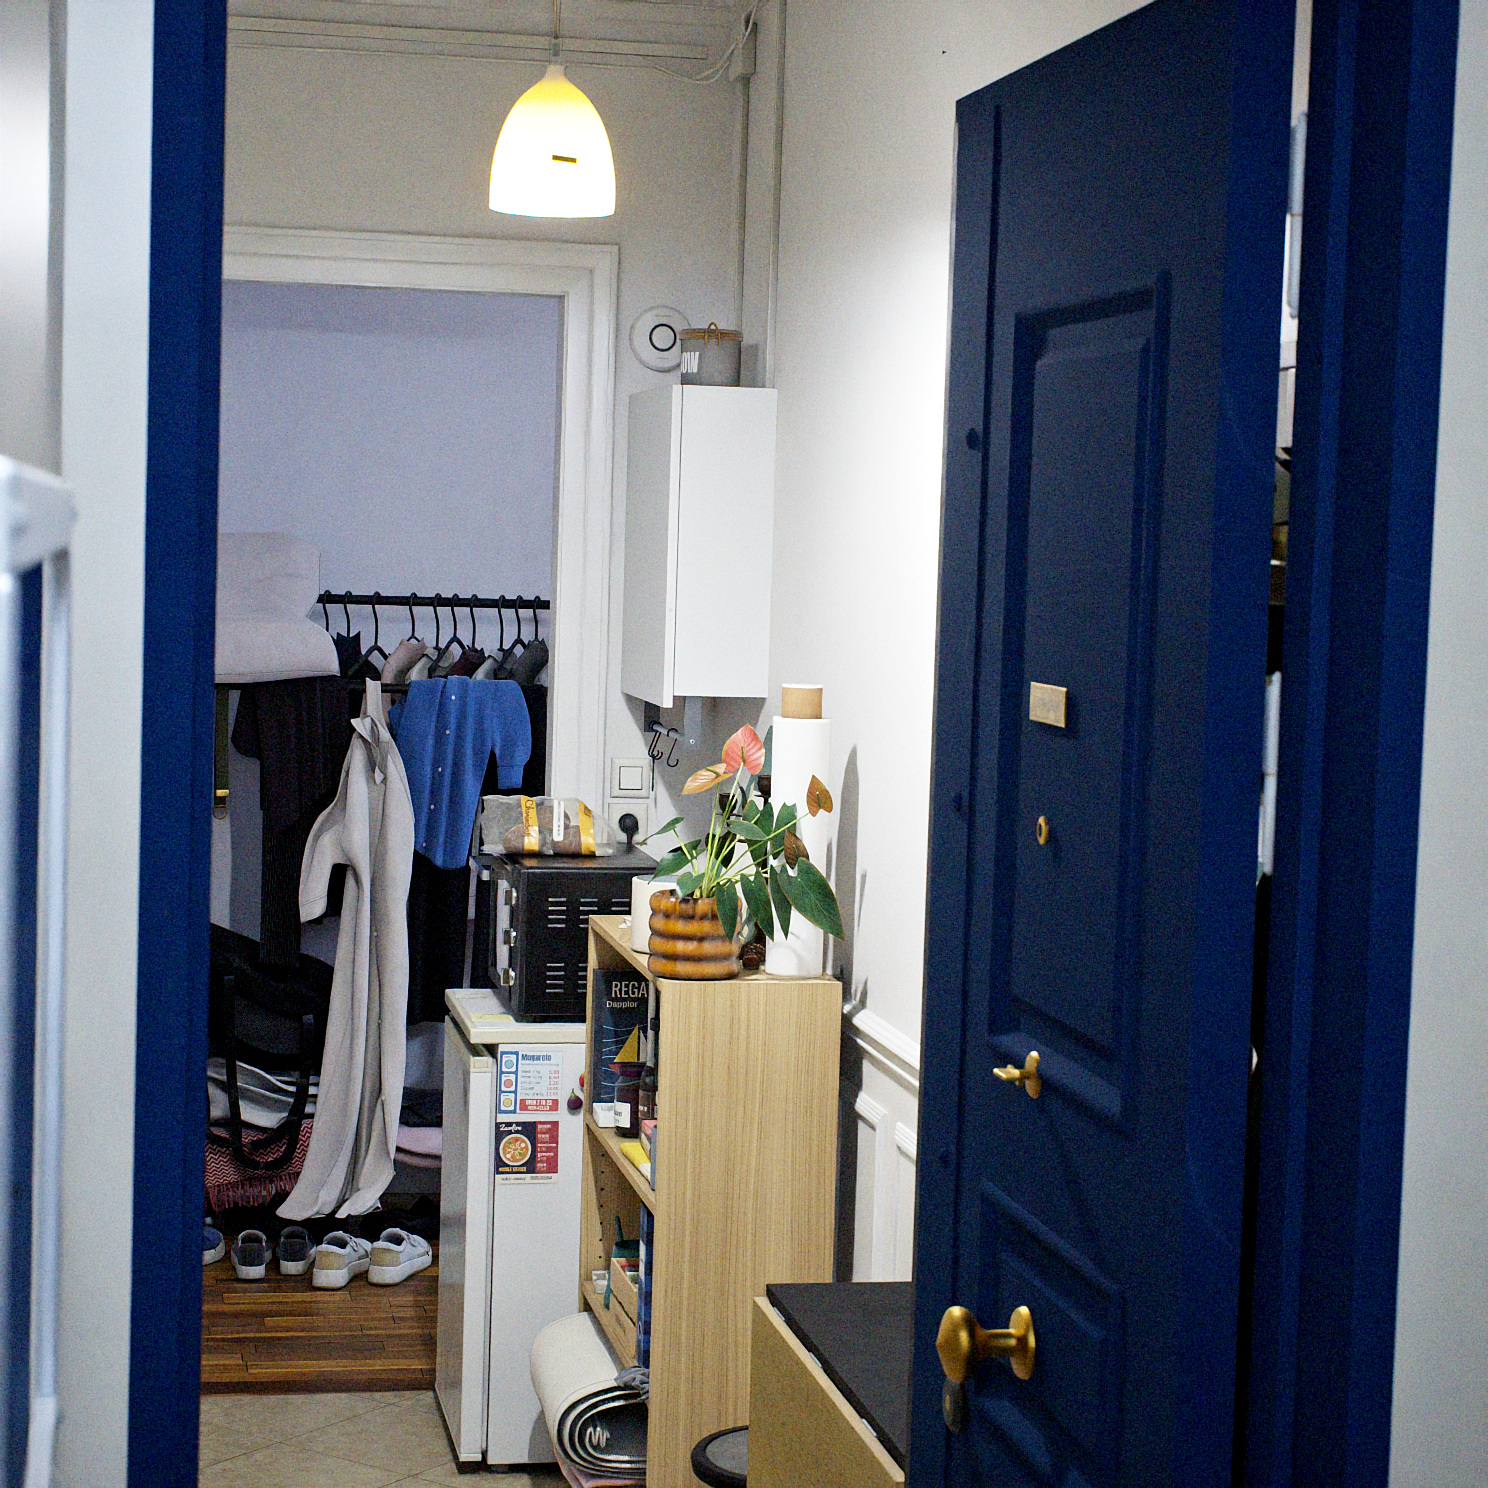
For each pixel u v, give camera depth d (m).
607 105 6.149
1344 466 2.296
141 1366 2.085
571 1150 5.752
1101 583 2.693
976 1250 3.042
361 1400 6.239
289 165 6.037
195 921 2.168
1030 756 2.897
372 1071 7.356
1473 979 2.252
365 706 7.468
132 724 2.050
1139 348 2.604
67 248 2.019
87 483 2.032
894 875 4.774
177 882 2.064
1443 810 2.237
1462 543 2.224
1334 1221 2.290
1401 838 2.233
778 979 4.920
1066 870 2.779
